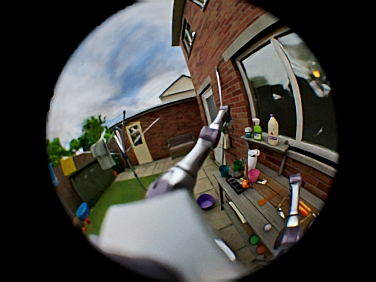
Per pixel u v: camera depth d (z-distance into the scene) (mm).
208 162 2693
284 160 418
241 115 936
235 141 1239
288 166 394
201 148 330
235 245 364
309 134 525
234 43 441
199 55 1216
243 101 814
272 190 392
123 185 2130
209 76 1284
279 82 903
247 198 459
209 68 1161
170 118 3717
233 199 505
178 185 212
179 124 3849
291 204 103
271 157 606
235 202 471
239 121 1013
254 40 254
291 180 188
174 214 83
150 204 102
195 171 264
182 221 71
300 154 267
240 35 301
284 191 306
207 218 955
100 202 1061
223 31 402
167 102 3439
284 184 357
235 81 790
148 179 2417
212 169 2274
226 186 663
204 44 869
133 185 2133
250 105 809
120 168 3209
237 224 580
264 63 417
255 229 201
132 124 3395
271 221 183
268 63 374
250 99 772
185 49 1703
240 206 420
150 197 169
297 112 282
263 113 1253
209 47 825
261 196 407
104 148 756
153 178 2441
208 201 1301
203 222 69
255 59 481
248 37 258
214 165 2434
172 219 75
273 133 447
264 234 132
